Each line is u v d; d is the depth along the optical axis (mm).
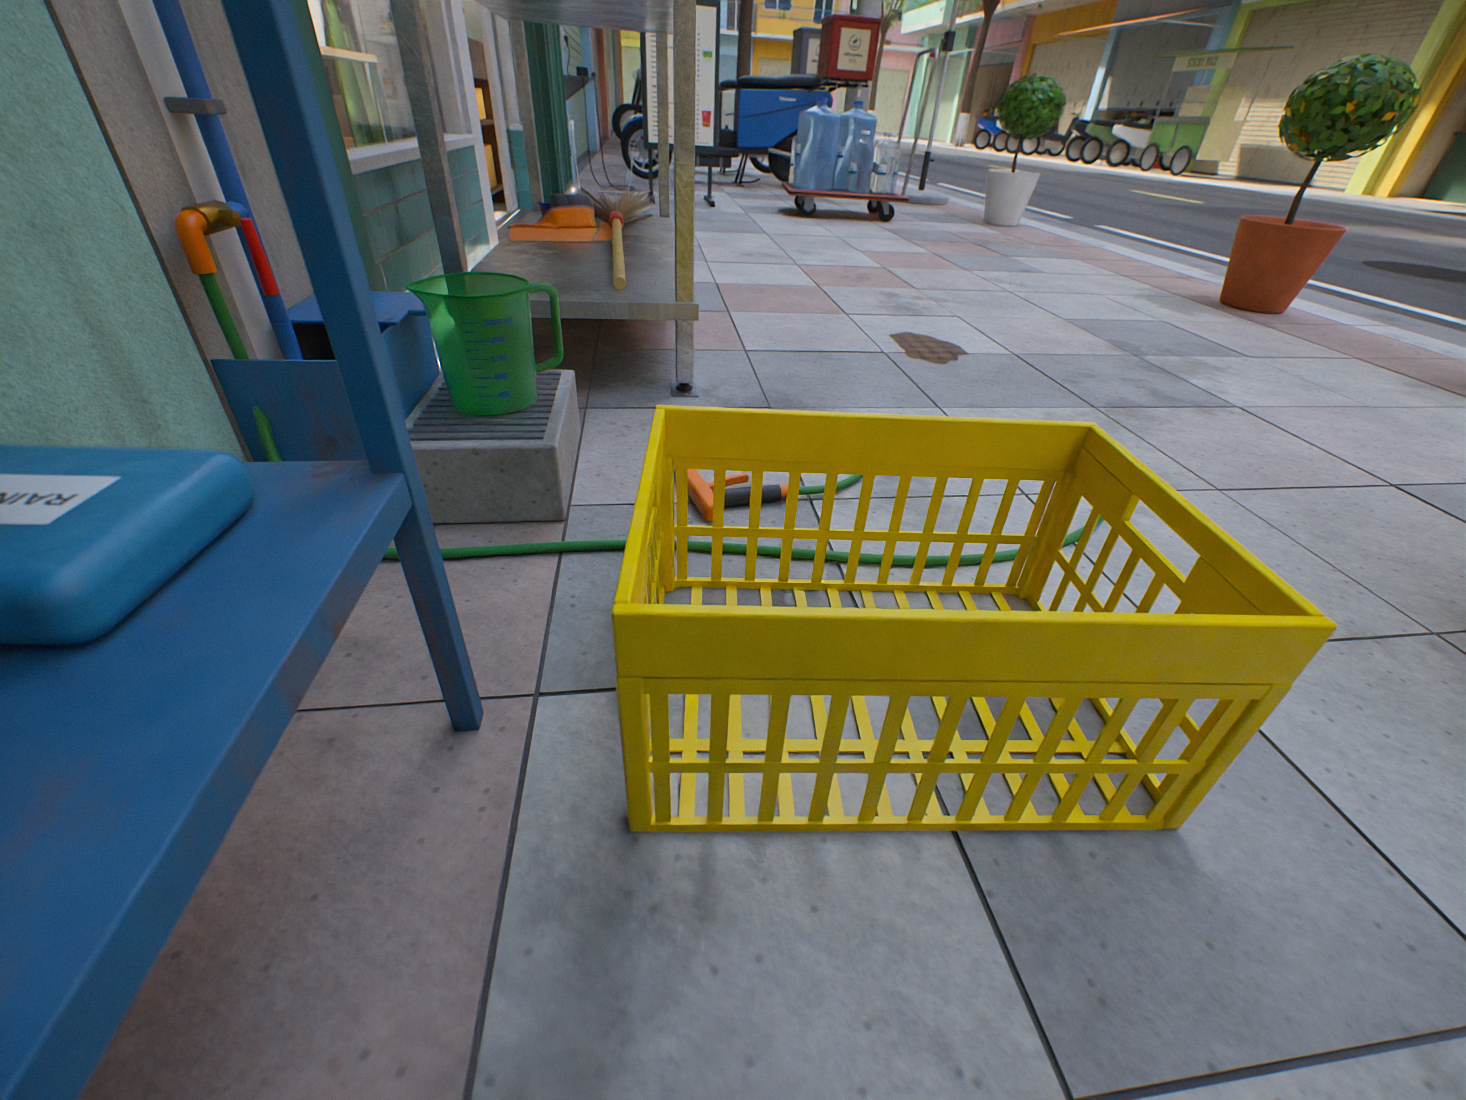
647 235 1975
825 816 574
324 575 369
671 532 789
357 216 1019
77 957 204
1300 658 468
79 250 599
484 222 2463
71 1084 195
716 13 3748
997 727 504
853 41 4981
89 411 604
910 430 730
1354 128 2086
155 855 232
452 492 915
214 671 305
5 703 283
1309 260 2341
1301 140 2215
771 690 465
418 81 1058
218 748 270
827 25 5020
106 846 234
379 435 454
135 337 661
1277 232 2325
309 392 807
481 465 898
